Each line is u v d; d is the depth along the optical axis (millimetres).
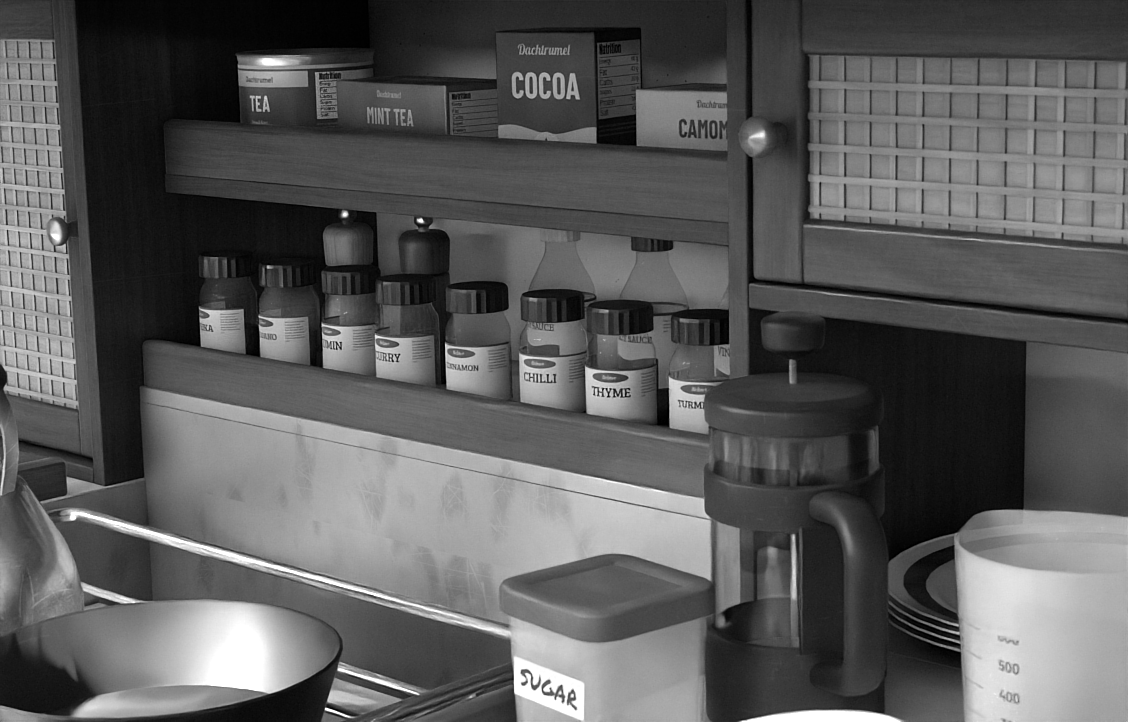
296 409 1525
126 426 1644
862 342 1260
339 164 1502
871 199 1123
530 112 1433
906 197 1108
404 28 1746
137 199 1629
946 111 1082
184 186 1628
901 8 1085
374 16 1768
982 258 1074
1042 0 1030
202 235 1676
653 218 1311
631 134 1438
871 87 1110
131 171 1622
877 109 1112
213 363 1584
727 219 1271
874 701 1082
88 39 1582
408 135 1453
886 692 1146
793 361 1075
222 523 1600
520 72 1432
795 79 1136
